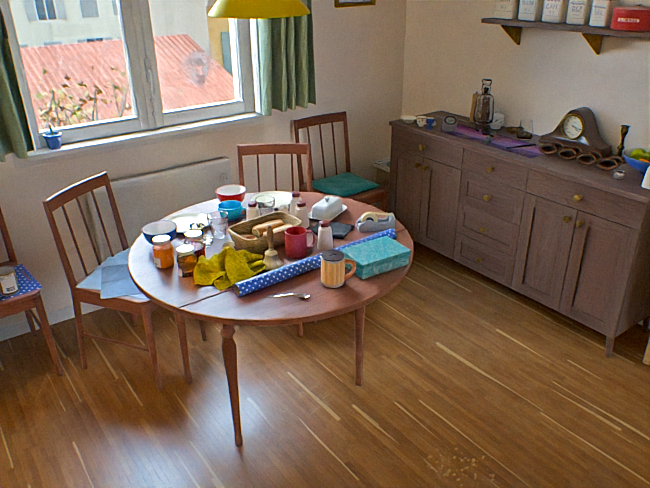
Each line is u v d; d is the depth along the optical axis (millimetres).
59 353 2903
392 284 2006
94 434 2405
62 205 2528
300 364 2802
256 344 2951
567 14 2861
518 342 2940
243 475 2206
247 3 1796
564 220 2717
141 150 3098
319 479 2185
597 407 2513
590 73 2932
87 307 3220
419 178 3490
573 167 2752
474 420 2452
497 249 3145
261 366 2792
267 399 2584
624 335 2983
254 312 1849
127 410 2530
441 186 3370
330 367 2779
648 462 2239
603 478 2174
